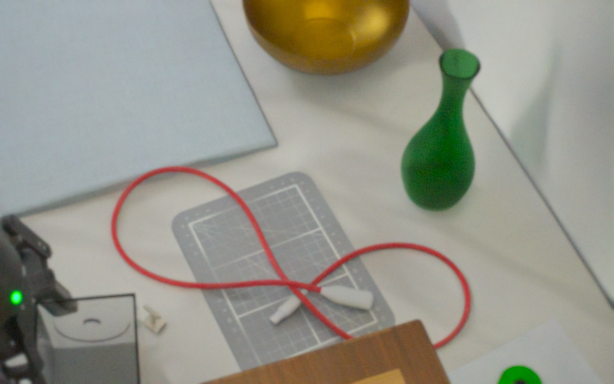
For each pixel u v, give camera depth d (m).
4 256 0.608
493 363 0.792
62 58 0.972
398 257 0.851
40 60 0.970
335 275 0.836
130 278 0.831
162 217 0.869
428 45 1.002
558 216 0.883
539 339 0.806
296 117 0.940
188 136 0.913
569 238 0.875
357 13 1.009
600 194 0.803
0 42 0.981
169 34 0.994
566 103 0.812
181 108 0.936
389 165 0.910
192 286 0.822
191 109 0.935
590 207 0.824
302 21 1.009
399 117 0.944
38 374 0.649
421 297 0.828
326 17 1.014
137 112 0.932
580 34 0.760
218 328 0.806
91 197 0.878
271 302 0.819
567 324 0.815
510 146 0.933
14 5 1.016
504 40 0.881
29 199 0.867
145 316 0.810
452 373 0.787
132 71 0.963
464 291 0.828
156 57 0.975
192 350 0.793
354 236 0.863
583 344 0.804
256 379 0.649
